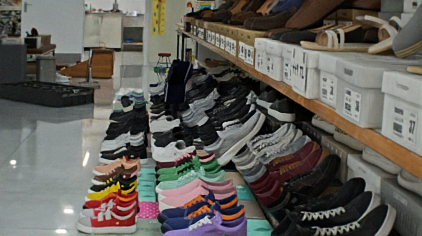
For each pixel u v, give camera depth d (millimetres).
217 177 2320
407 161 965
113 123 4799
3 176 3756
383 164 1887
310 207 1758
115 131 4552
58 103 6395
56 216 3089
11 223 2944
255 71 2321
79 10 11128
